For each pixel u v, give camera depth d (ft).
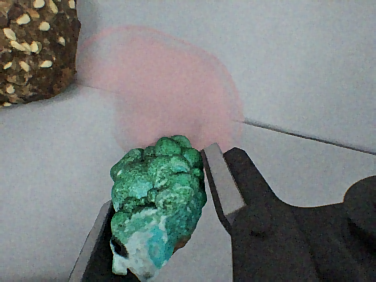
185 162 0.227
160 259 0.207
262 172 0.395
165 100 0.347
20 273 0.404
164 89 0.342
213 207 0.404
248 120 0.372
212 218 0.410
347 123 0.386
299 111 0.373
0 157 0.348
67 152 0.356
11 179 0.359
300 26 0.338
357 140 0.396
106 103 0.342
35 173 0.360
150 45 0.325
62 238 0.394
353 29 0.347
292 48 0.346
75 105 0.338
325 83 0.365
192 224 0.221
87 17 0.310
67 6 0.262
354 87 0.371
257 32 0.335
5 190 0.362
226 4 0.322
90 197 0.379
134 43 0.322
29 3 0.228
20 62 0.243
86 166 0.364
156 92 0.343
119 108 0.346
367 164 0.411
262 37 0.338
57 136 0.348
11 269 0.400
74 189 0.372
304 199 0.418
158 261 0.207
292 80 0.358
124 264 0.202
